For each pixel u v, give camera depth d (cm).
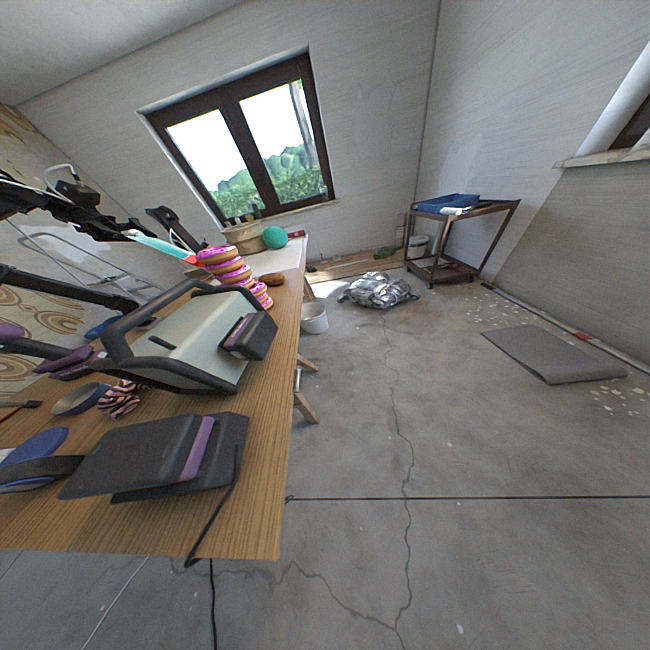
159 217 79.8
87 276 175.9
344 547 57.6
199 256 41.3
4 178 38.0
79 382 48.4
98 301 55.0
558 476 59.9
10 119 154.3
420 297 141.7
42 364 46.1
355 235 263.3
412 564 52.5
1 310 127.0
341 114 168.5
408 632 45.0
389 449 75.5
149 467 16.6
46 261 153.0
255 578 56.5
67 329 154.4
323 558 56.8
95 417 37.0
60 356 46.0
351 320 151.4
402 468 69.8
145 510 22.6
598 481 57.3
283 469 22.9
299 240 138.5
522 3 88.0
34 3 99.8
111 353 22.3
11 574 69.5
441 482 64.5
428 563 52.1
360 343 127.9
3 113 151.5
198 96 164.2
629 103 72.1
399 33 136.8
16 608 62.2
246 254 133.7
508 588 46.7
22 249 142.6
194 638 50.5
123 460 17.6
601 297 88.2
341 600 50.4
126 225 51.4
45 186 164.2
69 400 41.7
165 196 215.7
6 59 122.3
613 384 76.8
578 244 91.3
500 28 98.8
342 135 179.7
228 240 126.4
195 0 117.7
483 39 108.1
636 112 73.8
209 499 22.1
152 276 238.6
